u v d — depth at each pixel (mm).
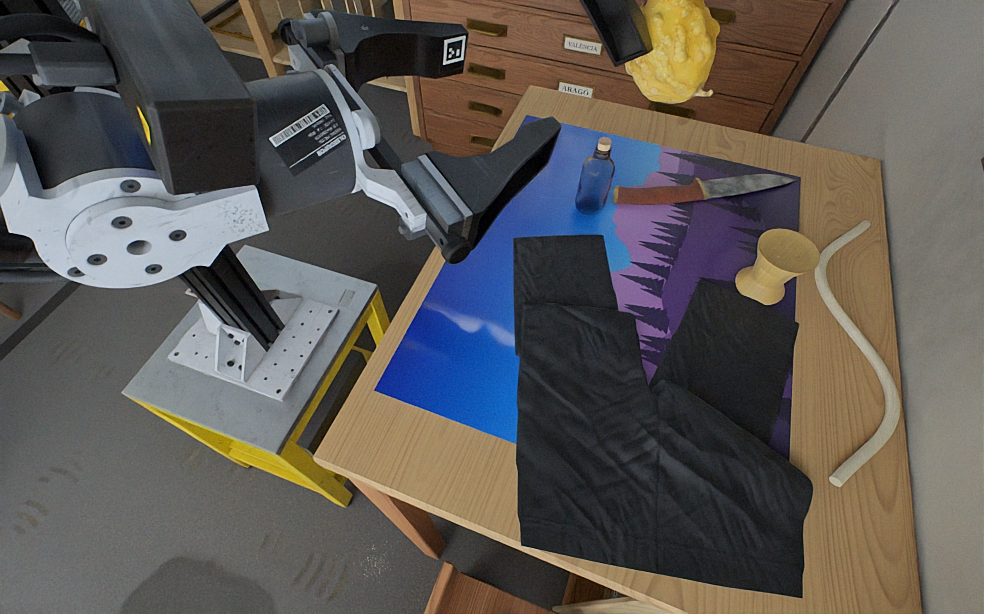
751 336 514
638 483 430
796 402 476
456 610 756
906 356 502
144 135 136
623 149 687
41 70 127
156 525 1143
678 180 651
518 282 556
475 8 1304
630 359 491
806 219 612
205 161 133
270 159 190
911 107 650
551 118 245
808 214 617
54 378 1356
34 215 151
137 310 1481
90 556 1107
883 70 768
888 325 525
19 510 1163
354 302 918
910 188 592
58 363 1382
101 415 1295
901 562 398
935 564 390
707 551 401
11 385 1345
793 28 1079
